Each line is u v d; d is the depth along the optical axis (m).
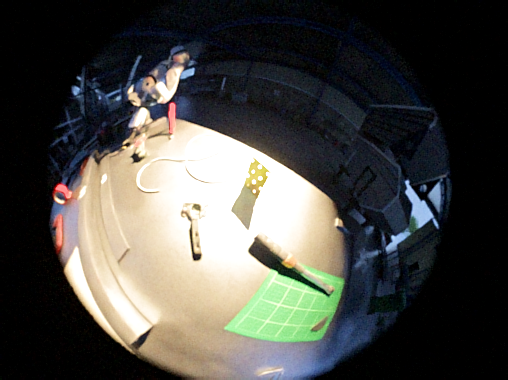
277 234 0.241
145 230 0.153
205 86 7.835
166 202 0.217
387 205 0.449
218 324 0.069
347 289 0.119
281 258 0.178
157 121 0.452
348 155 1.941
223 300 0.116
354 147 1.690
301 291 0.142
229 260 0.180
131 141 0.279
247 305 0.115
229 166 0.351
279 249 0.186
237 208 0.263
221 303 0.110
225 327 0.065
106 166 0.164
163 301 0.067
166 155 0.315
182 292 0.103
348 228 0.284
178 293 0.097
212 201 0.258
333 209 0.348
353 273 0.157
